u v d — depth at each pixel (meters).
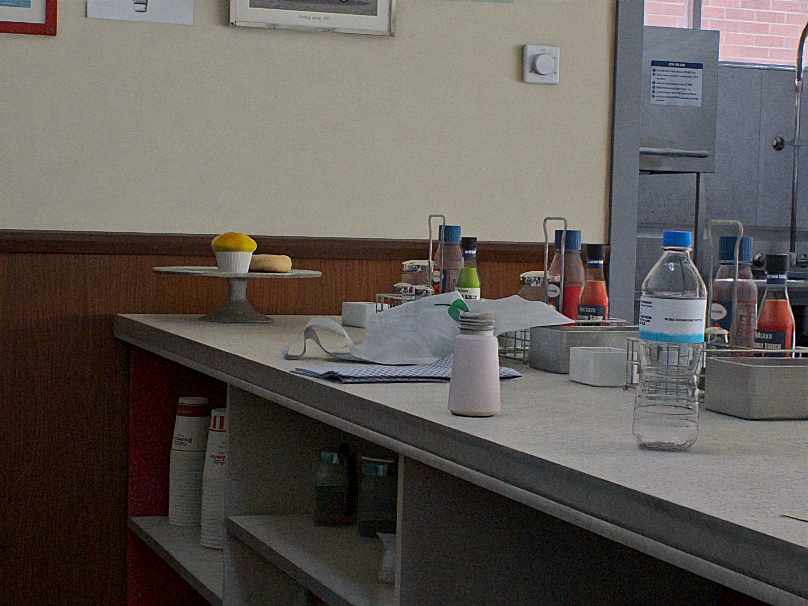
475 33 3.753
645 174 6.549
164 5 3.524
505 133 3.790
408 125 3.714
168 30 3.531
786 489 1.399
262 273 3.240
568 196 3.849
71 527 3.523
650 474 1.462
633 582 2.088
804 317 6.330
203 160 3.570
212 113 3.571
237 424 2.755
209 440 3.235
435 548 2.000
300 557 2.442
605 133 3.870
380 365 2.465
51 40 3.454
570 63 3.832
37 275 3.471
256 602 2.783
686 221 6.843
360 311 3.282
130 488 3.519
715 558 1.253
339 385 2.156
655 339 1.606
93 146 3.493
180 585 3.565
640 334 1.624
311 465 2.800
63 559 3.522
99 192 3.503
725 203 6.897
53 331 3.488
